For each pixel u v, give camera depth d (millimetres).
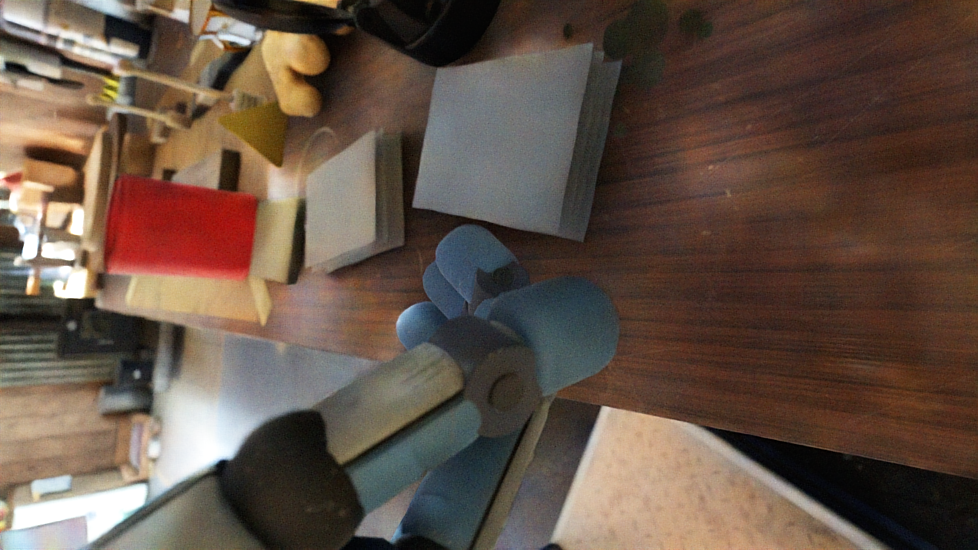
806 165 133
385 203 265
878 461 788
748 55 147
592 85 172
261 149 408
